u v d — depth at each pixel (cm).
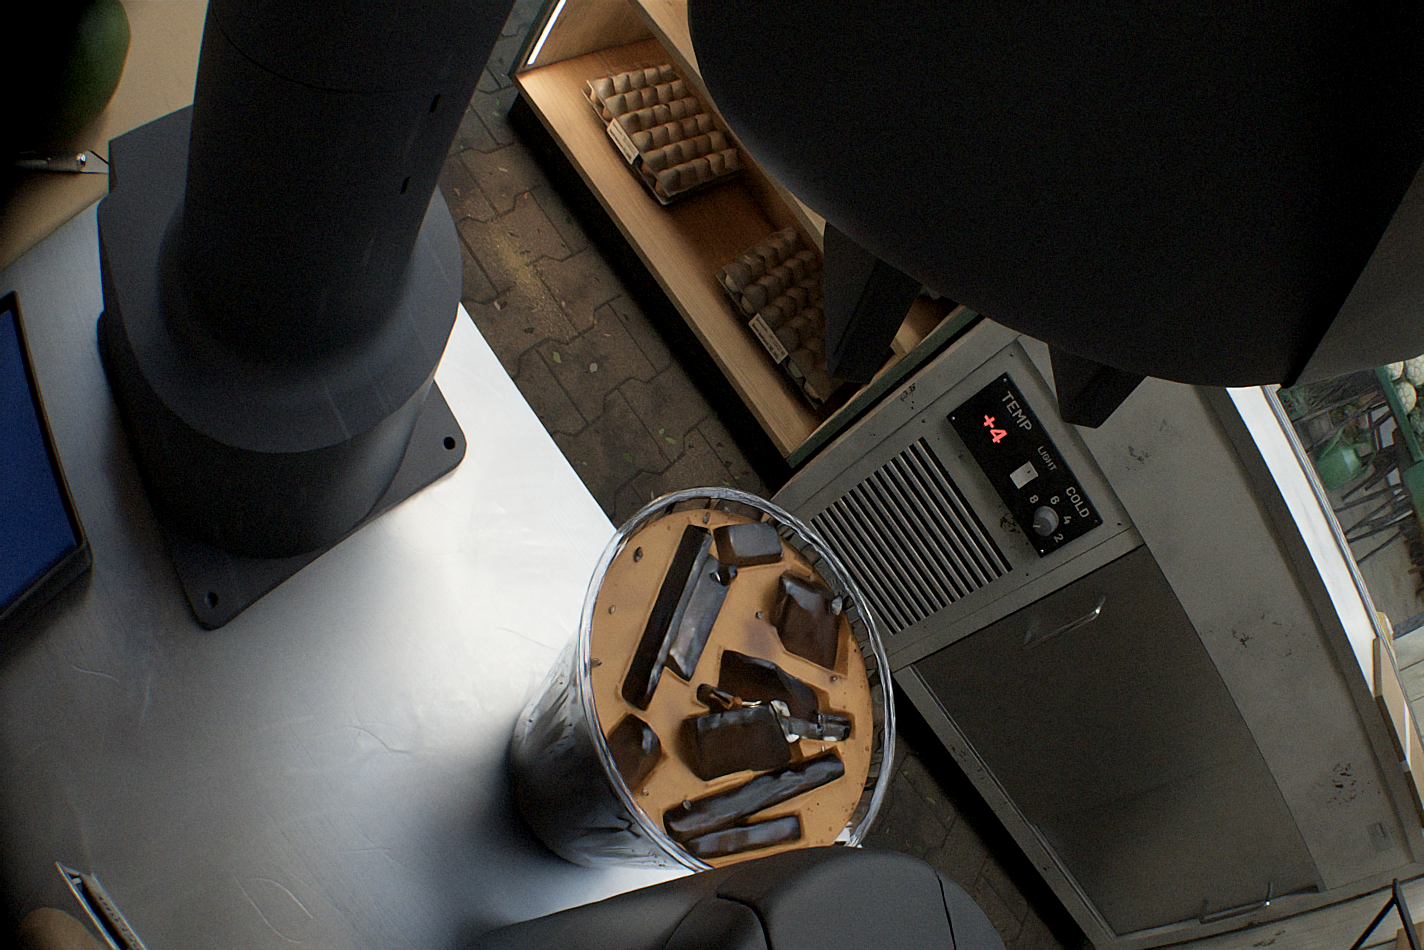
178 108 24.1
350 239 16.3
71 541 17.2
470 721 27.2
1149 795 138.6
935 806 162.7
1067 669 132.6
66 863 15.0
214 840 19.4
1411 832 110.5
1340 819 117.7
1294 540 101.3
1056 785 146.5
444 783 25.8
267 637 22.9
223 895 19.0
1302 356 5.5
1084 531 118.3
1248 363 5.6
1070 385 9.0
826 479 137.8
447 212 24.6
